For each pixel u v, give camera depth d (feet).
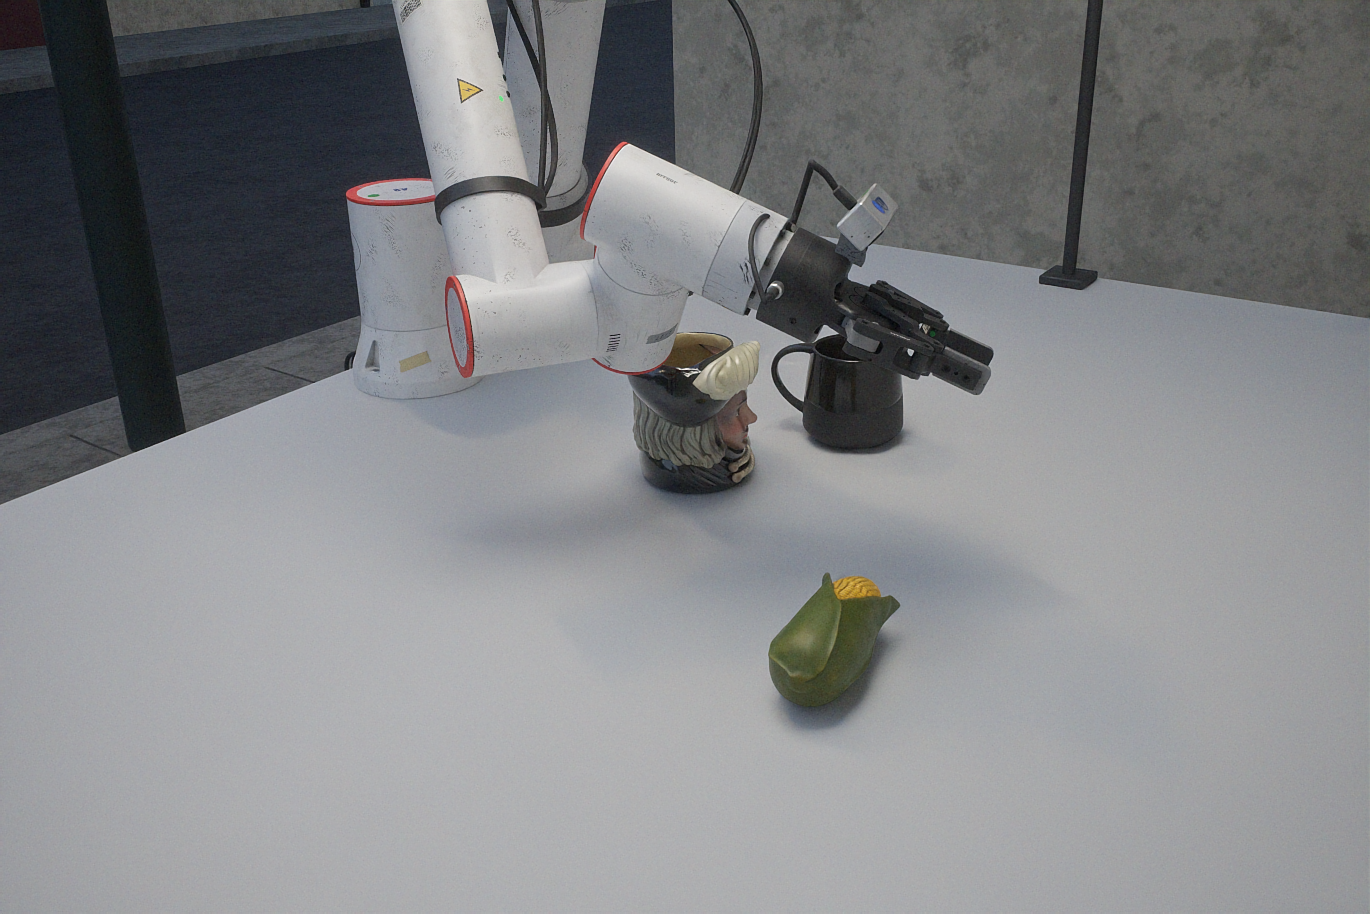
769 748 2.853
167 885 2.505
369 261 4.654
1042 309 5.564
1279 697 2.987
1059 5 7.846
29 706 3.054
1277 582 3.455
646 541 3.735
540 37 3.582
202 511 3.968
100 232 10.030
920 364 3.066
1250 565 3.540
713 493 4.009
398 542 3.760
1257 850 2.532
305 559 3.678
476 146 3.411
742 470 4.036
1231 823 2.604
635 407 4.020
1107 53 7.770
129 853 2.589
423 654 3.222
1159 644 3.196
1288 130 7.319
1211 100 7.509
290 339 13.325
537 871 2.519
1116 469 4.107
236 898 2.469
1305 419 4.436
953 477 4.078
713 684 3.080
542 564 3.624
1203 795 2.683
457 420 4.579
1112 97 7.837
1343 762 2.770
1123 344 5.148
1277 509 3.837
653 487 4.056
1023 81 8.130
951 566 3.568
